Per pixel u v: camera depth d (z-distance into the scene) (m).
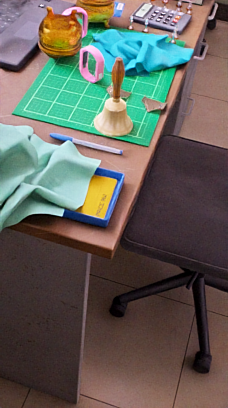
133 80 1.205
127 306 1.661
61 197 0.881
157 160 1.471
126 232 1.291
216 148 1.532
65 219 0.897
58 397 1.437
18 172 0.926
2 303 1.152
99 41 1.282
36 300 1.095
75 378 1.313
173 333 1.607
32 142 1.012
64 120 1.082
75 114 1.099
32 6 1.378
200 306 1.559
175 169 1.448
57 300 1.068
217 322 1.646
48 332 1.181
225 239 1.275
